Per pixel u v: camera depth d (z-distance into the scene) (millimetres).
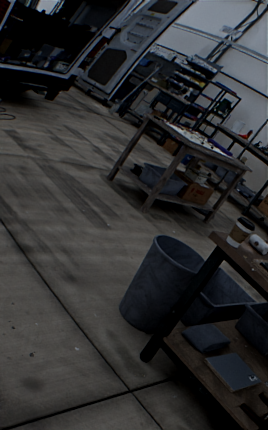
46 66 4637
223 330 2769
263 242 2194
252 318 2825
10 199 2794
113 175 4216
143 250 3444
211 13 7105
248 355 2725
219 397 2207
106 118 6735
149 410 2143
